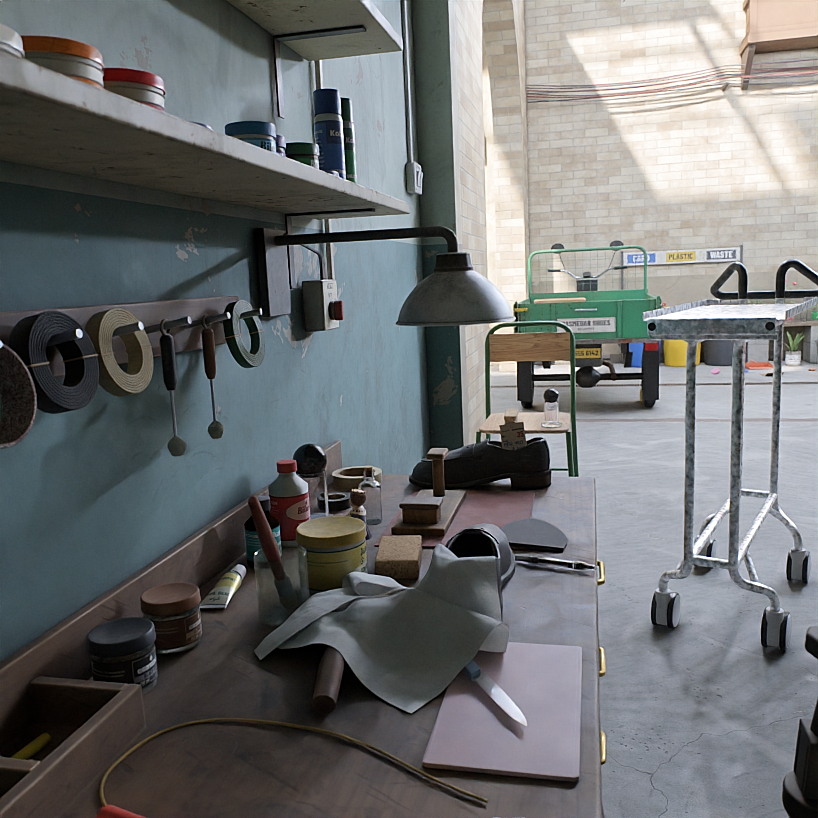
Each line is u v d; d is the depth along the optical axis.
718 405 5.873
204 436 1.153
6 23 0.767
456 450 1.592
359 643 0.859
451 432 2.730
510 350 3.350
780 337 2.545
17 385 0.686
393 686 0.809
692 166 8.256
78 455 0.870
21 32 0.787
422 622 0.880
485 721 0.735
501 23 7.289
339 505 1.449
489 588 0.899
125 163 0.798
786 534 3.023
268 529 0.930
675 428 5.104
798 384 6.709
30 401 0.683
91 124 0.607
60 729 0.763
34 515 0.801
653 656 2.119
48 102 0.531
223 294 1.216
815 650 0.670
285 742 0.724
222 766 0.692
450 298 1.233
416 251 2.562
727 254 8.298
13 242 0.774
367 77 2.011
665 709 1.862
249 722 0.760
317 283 1.517
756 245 8.249
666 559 2.819
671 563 2.779
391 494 1.546
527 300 6.470
